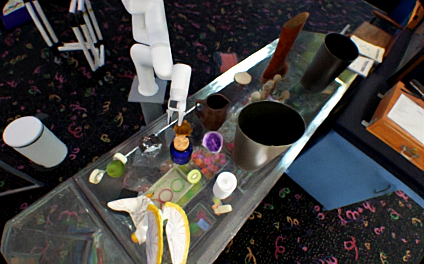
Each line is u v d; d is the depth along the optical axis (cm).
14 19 245.5
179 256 69.8
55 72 227.2
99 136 193.8
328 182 157.5
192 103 109.7
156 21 74.7
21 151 142.9
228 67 198.4
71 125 195.5
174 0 347.4
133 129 203.1
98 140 191.5
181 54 273.9
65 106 205.7
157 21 74.8
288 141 80.4
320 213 184.9
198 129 214.3
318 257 164.8
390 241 179.8
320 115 118.8
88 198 76.8
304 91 197.6
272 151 70.5
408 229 188.1
